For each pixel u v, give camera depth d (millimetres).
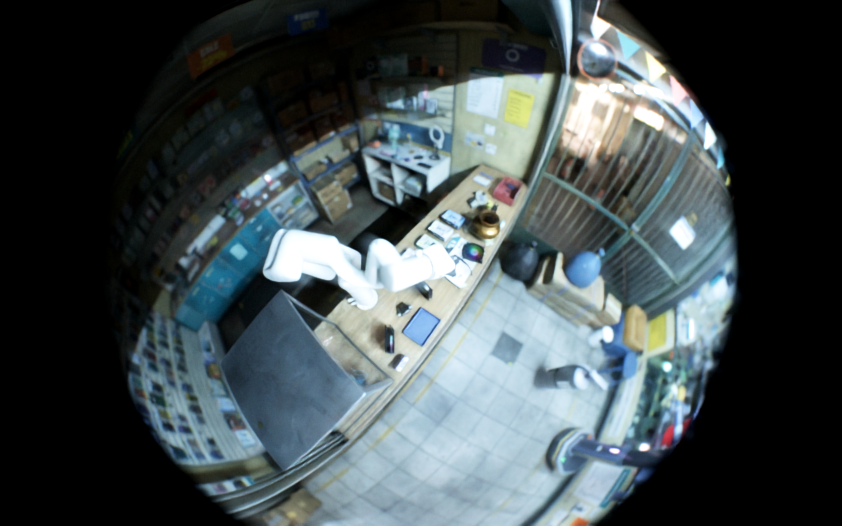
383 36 1036
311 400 332
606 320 1349
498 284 1956
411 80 1400
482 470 897
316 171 2328
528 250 1712
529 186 1451
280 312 462
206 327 1327
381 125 2133
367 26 848
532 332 1628
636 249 1715
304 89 1648
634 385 746
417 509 648
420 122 1757
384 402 678
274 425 272
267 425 266
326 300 1915
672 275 676
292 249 427
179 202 957
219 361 1161
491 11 442
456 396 1362
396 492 789
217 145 1134
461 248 1126
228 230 1573
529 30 499
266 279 2064
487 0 376
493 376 1435
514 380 1386
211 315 1485
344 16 849
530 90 913
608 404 954
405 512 619
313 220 2581
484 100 1207
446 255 596
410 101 1424
